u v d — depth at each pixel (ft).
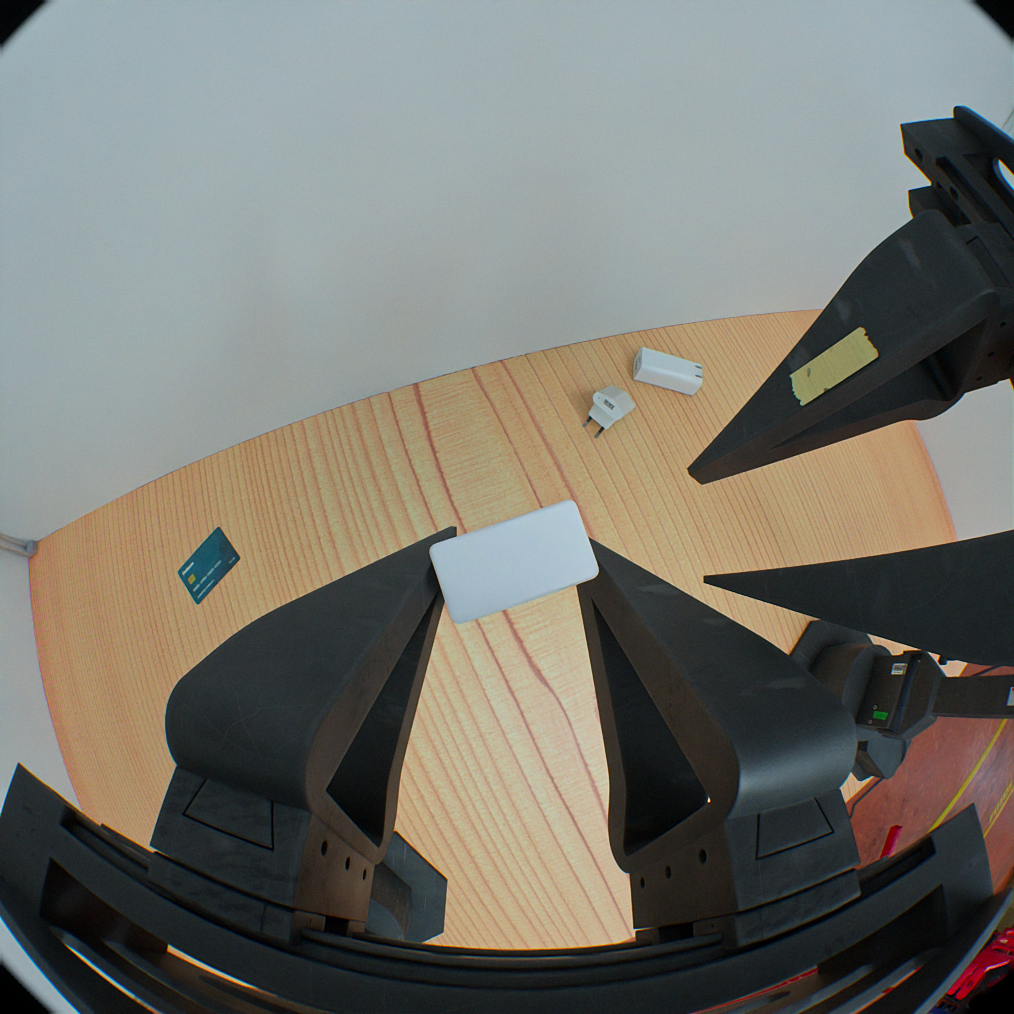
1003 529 1.373
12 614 1.077
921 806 3.243
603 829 1.294
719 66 0.596
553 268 1.313
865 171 0.946
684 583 1.572
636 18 0.471
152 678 1.285
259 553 1.477
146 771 1.157
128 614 1.341
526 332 1.633
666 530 1.624
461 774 1.328
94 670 1.241
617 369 1.804
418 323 1.369
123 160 0.404
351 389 1.580
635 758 0.231
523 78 0.623
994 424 1.329
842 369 0.190
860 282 0.173
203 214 0.656
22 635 1.112
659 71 0.627
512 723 1.393
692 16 0.449
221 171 0.582
